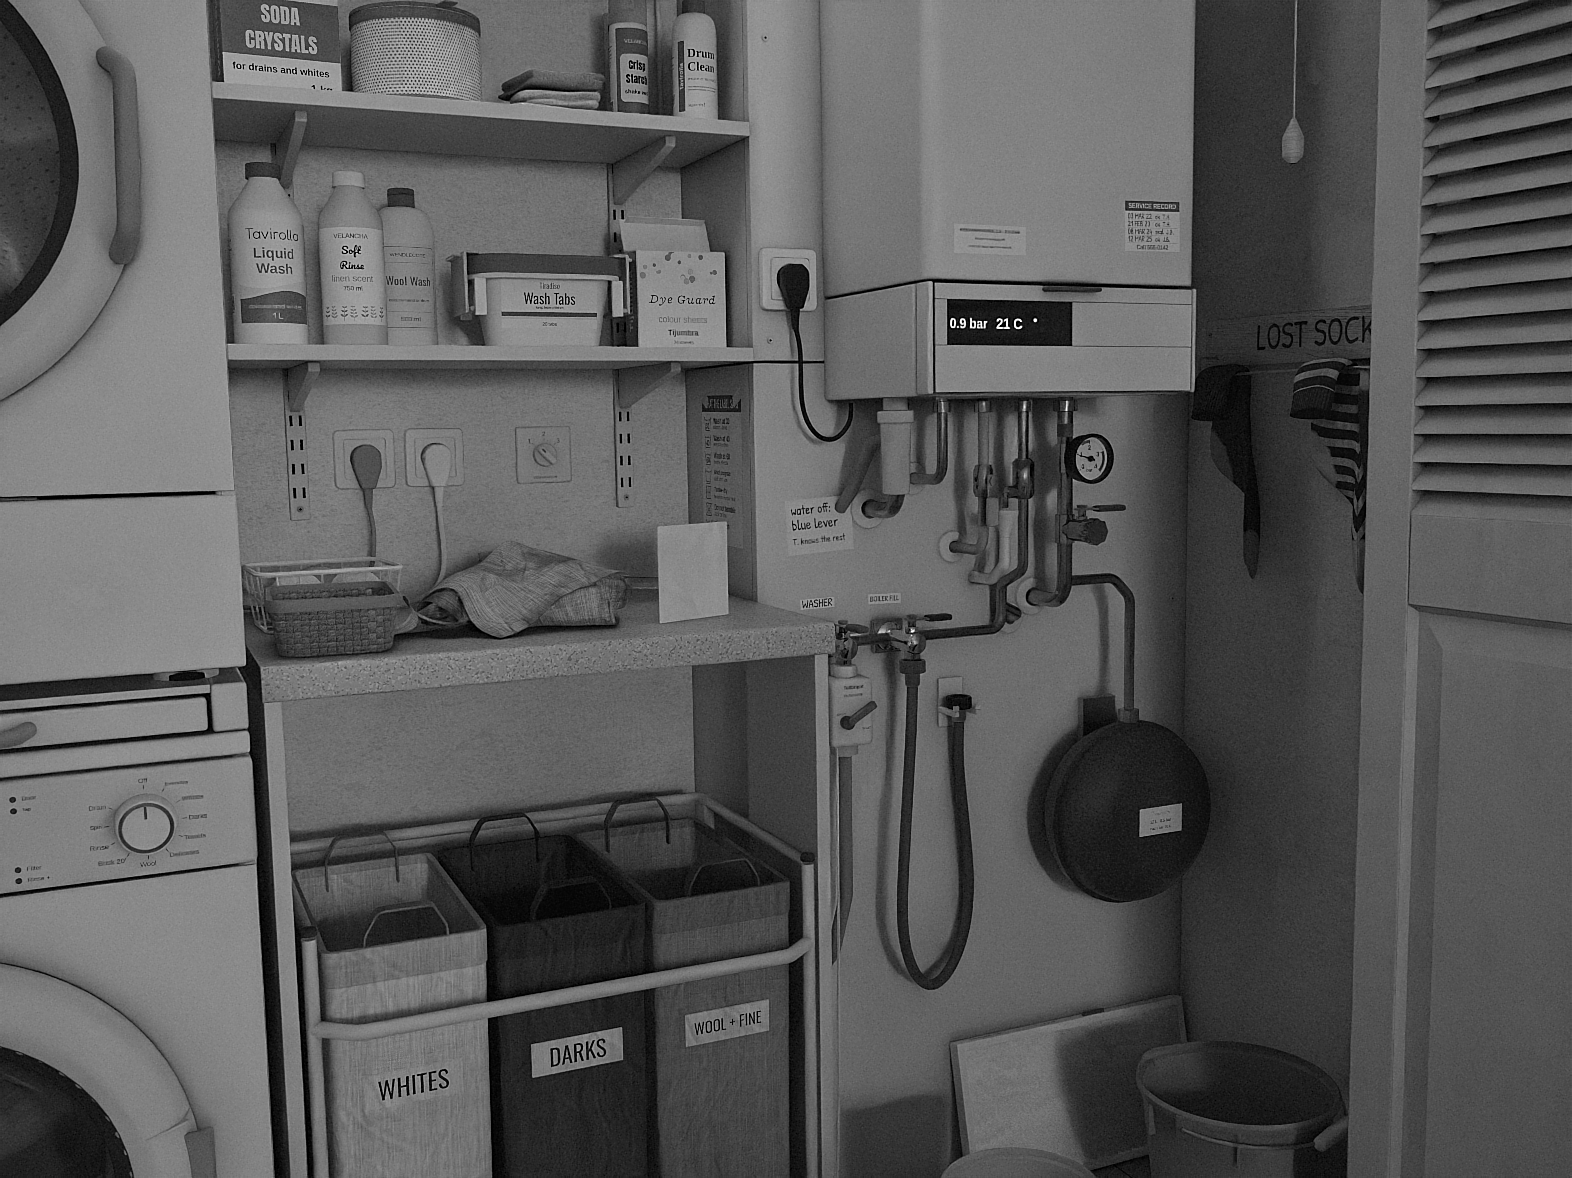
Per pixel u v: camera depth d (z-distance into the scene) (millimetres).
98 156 1250
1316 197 2010
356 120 1786
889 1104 2167
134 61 1290
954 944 2187
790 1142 1961
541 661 1635
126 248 1246
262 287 1743
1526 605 1507
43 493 1294
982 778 2179
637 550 2196
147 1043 1347
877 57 1820
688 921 1775
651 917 1769
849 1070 2132
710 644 1718
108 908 1349
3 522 1285
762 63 1929
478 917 1713
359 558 1923
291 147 1800
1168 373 1899
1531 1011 1537
